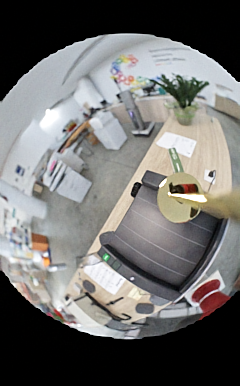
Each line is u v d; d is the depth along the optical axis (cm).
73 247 158.6
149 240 22.9
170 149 49.6
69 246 164.3
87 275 37.8
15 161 229.2
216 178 34.4
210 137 44.7
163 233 22.2
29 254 108.7
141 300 19.6
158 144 62.0
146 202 28.6
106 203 174.6
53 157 171.8
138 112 152.1
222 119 127.4
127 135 253.6
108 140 205.8
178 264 15.8
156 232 23.2
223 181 31.3
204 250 14.1
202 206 5.1
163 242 21.0
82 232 167.5
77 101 544.3
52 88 126.3
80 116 685.5
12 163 207.7
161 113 178.8
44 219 286.4
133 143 222.7
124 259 21.8
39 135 336.8
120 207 52.9
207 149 43.1
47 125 455.5
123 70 194.3
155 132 210.8
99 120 151.0
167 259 18.0
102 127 171.1
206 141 45.5
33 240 147.5
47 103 234.0
